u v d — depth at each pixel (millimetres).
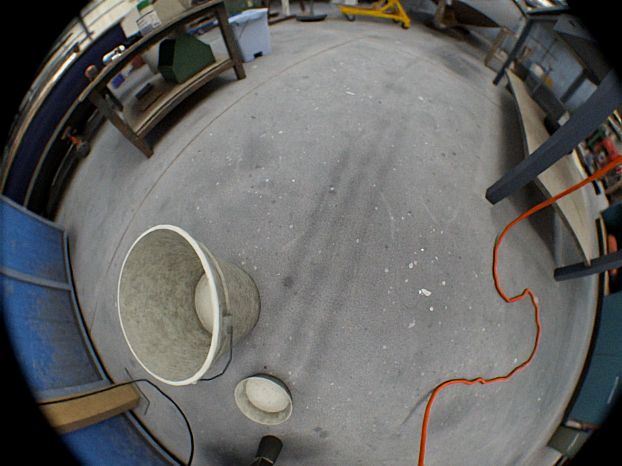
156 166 586
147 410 305
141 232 503
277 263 480
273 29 1059
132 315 224
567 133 147
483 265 475
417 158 575
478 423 311
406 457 300
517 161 611
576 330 341
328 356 417
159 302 311
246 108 652
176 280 370
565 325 370
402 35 1039
